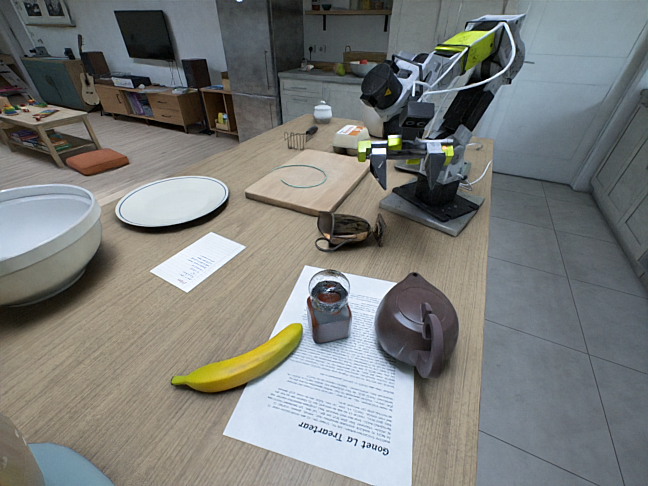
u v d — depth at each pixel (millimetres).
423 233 644
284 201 712
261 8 2556
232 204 738
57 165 3182
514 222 2348
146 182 2866
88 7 4267
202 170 907
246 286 508
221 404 350
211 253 578
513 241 2139
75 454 287
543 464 1048
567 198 2690
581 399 1233
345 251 589
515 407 1204
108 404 348
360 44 2961
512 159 3014
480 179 875
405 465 303
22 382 369
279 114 3129
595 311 1617
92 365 388
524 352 1408
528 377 1308
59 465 273
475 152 1064
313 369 386
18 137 3344
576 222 2358
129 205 700
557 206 2567
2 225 529
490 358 1381
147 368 385
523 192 2779
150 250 585
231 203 742
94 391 360
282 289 503
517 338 1471
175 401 352
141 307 468
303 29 3089
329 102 2831
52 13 4604
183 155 3463
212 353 404
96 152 3174
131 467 299
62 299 479
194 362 393
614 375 1320
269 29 2632
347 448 314
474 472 299
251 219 682
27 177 2929
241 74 2998
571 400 1229
